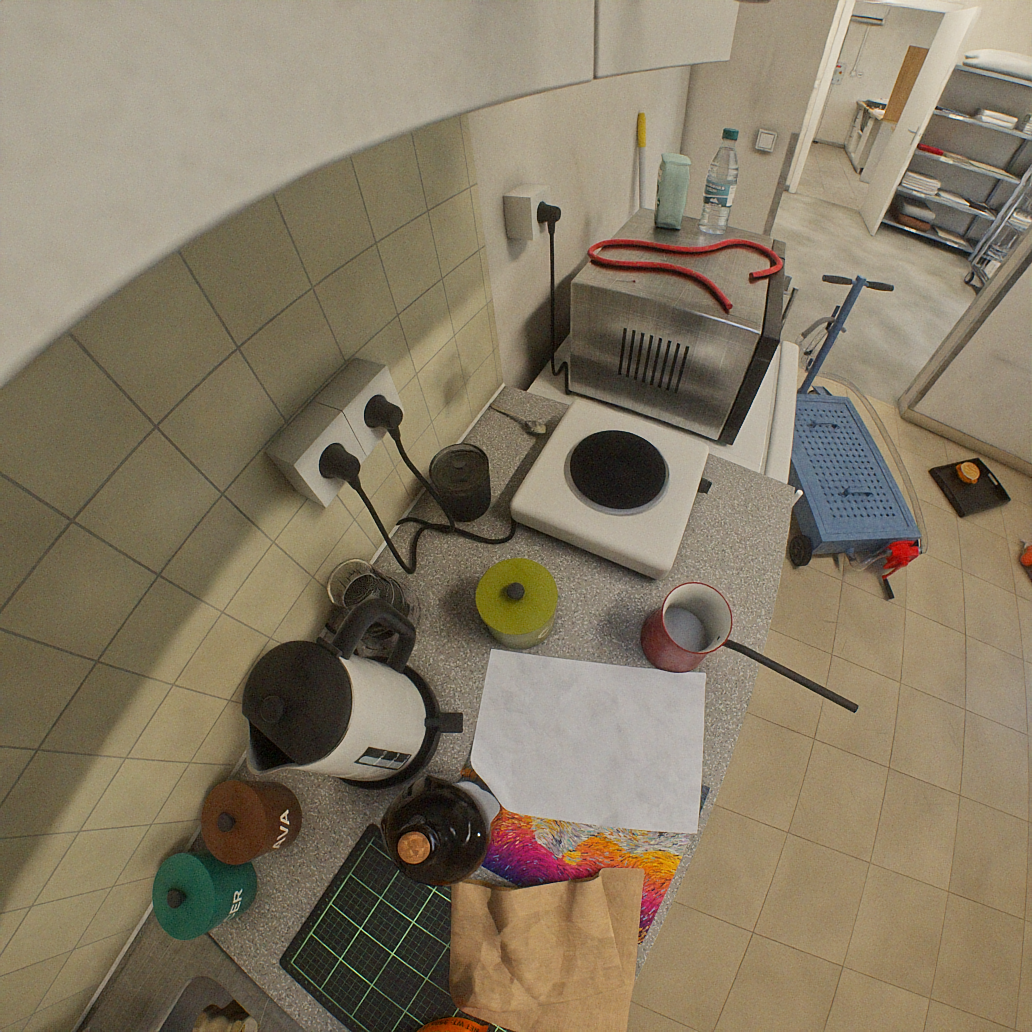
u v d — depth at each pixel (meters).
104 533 0.259
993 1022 0.574
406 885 0.401
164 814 0.376
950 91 2.287
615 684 0.520
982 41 1.892
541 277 0.811
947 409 1.641
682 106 1.257
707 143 1.391
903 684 1.171
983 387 1.444
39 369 0.183
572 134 0.663
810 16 0.859
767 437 0.795
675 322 0.613
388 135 0.050
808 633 1.337
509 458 0.734
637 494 0.585
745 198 1.502
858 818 0.976
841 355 2.143
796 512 1.516
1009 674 1.095
